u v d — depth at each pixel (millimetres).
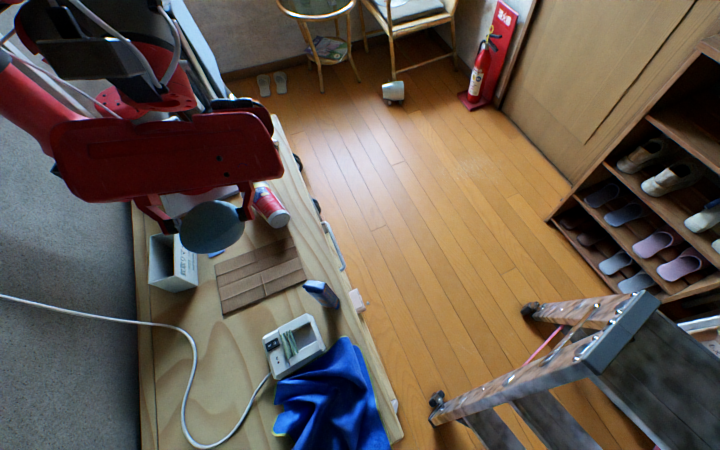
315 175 1619
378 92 1968
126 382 491
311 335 496
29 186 471
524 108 1698
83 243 524
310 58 1838
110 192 277
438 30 2170
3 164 444
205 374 496
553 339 1208
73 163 263
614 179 1292
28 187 469
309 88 1978
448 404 974
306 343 490
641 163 1013
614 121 1266
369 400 474
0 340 354
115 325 516
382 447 444
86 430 406
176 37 255
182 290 564
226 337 525
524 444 1038
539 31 1429
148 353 512
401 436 456
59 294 446
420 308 1263
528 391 570
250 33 1830
